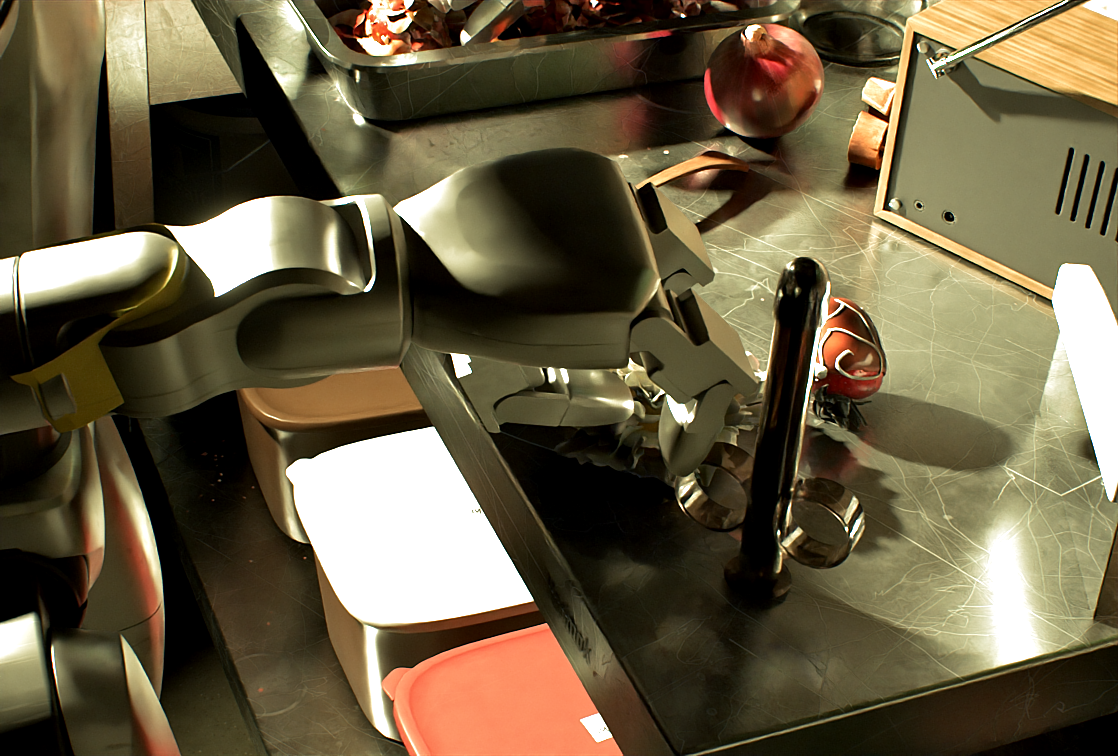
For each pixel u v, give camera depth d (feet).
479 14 3.973
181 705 6.675
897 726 2.865
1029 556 3.087
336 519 5.649
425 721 5.065
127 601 4.321
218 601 6.117
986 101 3.565
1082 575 3.051
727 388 2.450
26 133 3.019
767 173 3.936
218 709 6.673
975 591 3.016
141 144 6.337
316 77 4.127
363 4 4.249
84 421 2.322
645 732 2.815
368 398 6.092
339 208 2.417
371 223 2.317
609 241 2.356
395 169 3.861
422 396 3.516
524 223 2.365
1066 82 3.448
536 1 4.020
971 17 3.621
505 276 2.312
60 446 3.679
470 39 3.971
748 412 3.119
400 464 5.856
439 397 3.426
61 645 3.552
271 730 5.716
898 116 3.697
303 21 3.967
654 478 3.180
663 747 2.763
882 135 3.904
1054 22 3.630
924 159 3.706
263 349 2.300
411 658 5.458
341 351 2.320
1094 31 3.613
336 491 5.743
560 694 5.170
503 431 3.249
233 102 7.243
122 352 2.263
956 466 3.251
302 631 6.039
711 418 2.483
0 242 3.123
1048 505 3.187
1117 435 2.851
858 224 3.811
